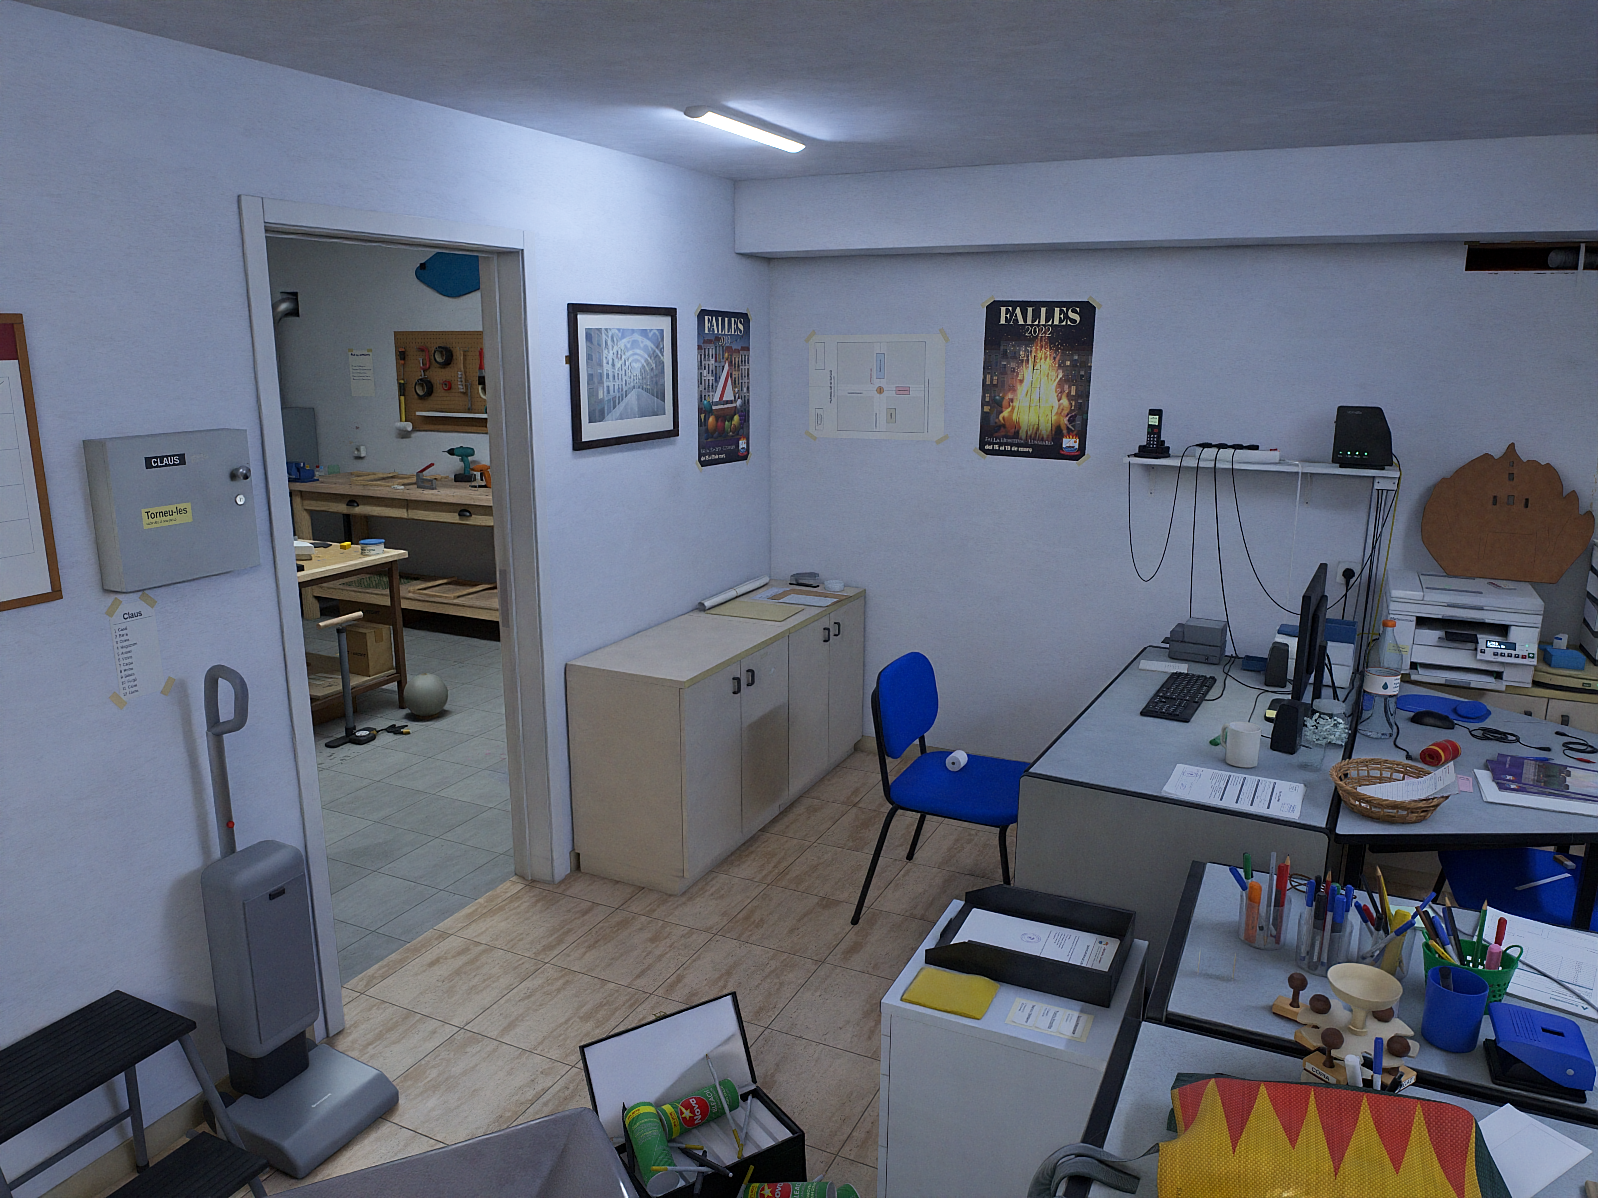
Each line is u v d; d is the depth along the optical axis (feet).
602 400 12.108
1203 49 7.623
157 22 6.952
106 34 6.960
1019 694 15.040
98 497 7.163
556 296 11.279
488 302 10.993
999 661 15.067
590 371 11.860
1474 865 9.480
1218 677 11.547
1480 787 8.655
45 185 6.736
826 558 15.871
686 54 7.871
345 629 16.280
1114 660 14.385
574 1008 9.961
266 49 7.652
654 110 9.820
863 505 15.457
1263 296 12.755
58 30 6.694
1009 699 15.117
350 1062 8.766
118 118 7.094
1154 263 13.189
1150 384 13.494
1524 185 10.638
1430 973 5.543
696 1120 7.560
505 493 11.343
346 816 13.944
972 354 14.362
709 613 14.139
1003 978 6.738
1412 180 11.034
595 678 11.870
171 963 8.085
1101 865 8.779
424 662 20.615
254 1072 8.235
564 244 11.305
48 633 7.049
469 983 10.336
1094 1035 6.227
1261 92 8.917
